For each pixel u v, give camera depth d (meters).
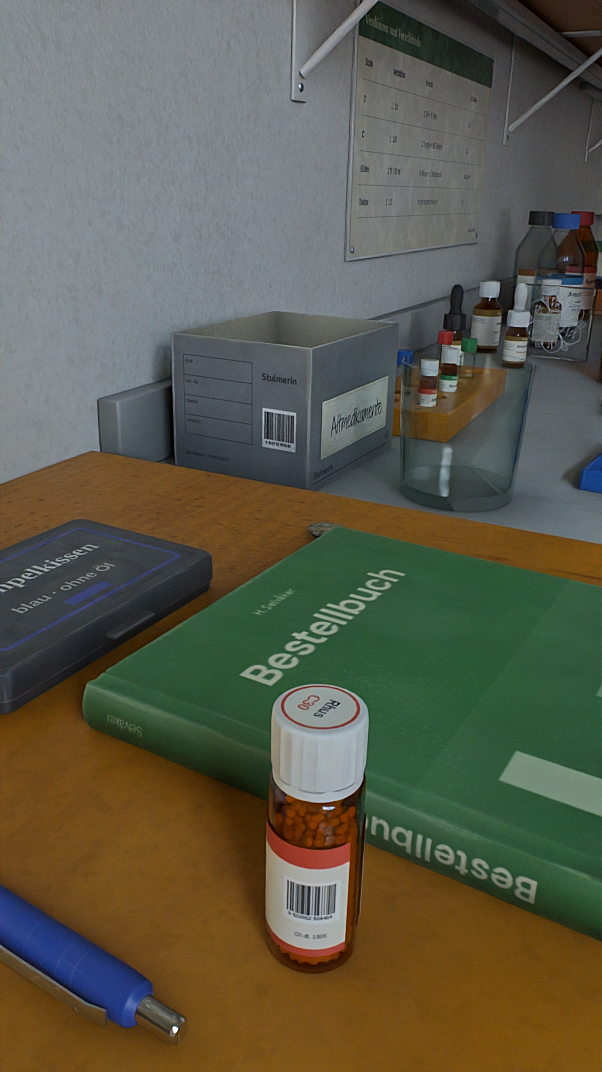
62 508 0.443
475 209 1.165
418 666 0.272
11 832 0.221
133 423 0.554
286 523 0.430
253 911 0.199
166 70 0.546
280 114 0.679
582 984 0.183
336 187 0.790
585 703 0.254
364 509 0.452
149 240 0.562
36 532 0.412
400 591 0.323
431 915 0.199
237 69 0.615
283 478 0.533
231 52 0.604
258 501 0.460
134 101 0.524
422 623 0.299
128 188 0.534
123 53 0.508
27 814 0.228
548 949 0.191
